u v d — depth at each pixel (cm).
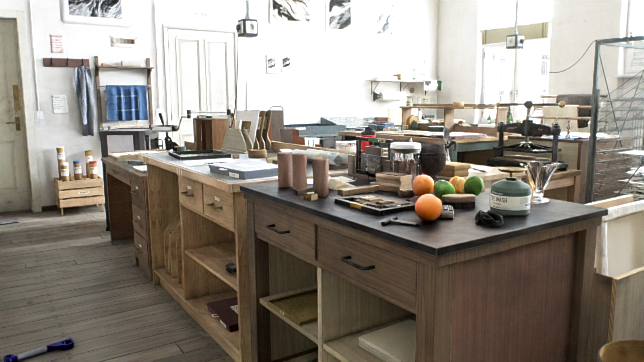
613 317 168.4
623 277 168.2
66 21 579.2
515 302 147.9
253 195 202.4
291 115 754.0
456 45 865.6
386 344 163.1
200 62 670.4
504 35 788.9
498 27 797.5
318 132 690.9
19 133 580.9
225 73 692.8
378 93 839.8
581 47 686.0
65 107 589.5
